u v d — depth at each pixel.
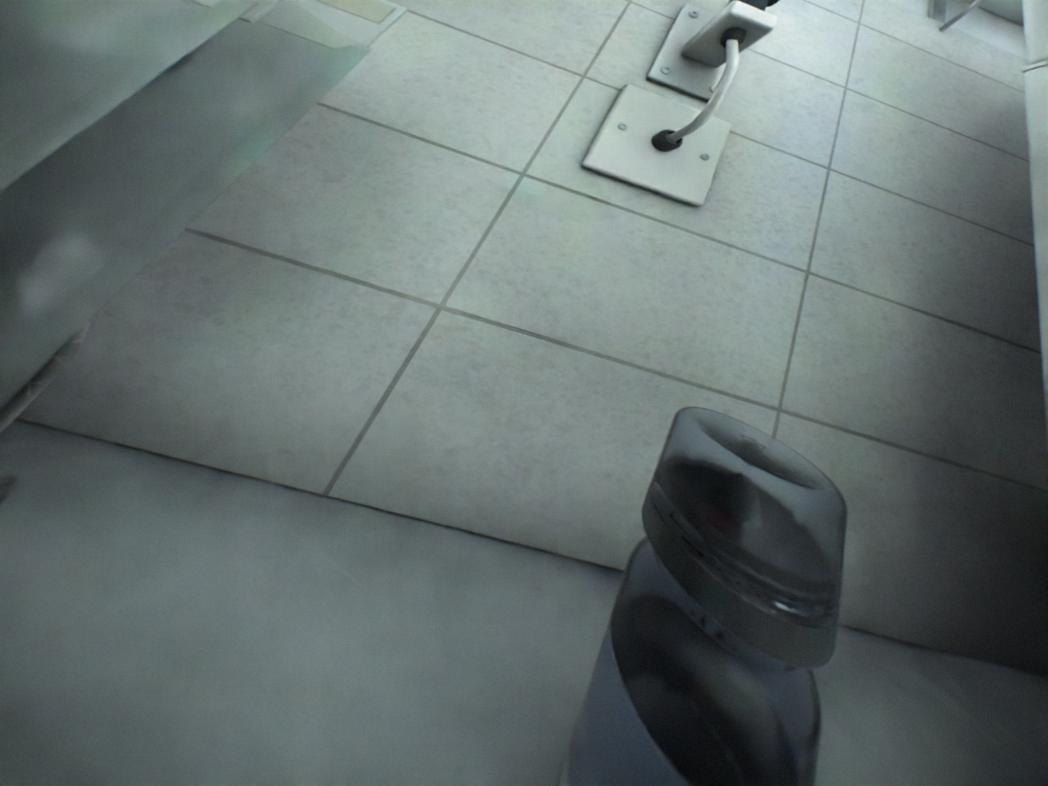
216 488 0.131
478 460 0.155
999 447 0.206
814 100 0.270
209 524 0.118
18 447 0.123
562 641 0.118
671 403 0.179
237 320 0.155
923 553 0.179
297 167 0.180
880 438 0.194
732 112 0.249
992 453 0.204
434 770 0.082
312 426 0.148
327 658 0.095
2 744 0.068
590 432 0.167
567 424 0.167
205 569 0.106
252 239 0.166
